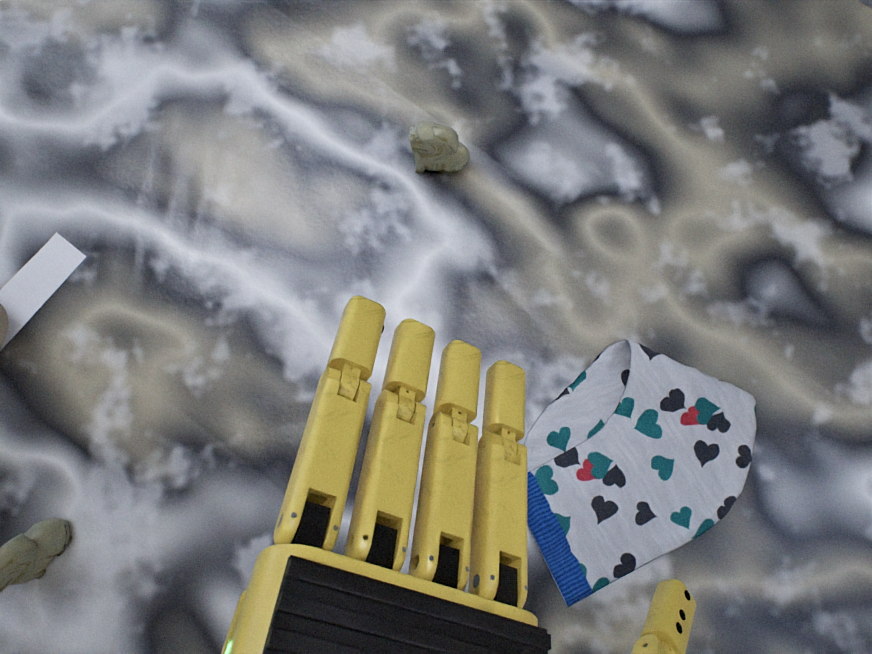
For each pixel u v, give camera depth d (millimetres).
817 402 377
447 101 411
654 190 401
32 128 402
